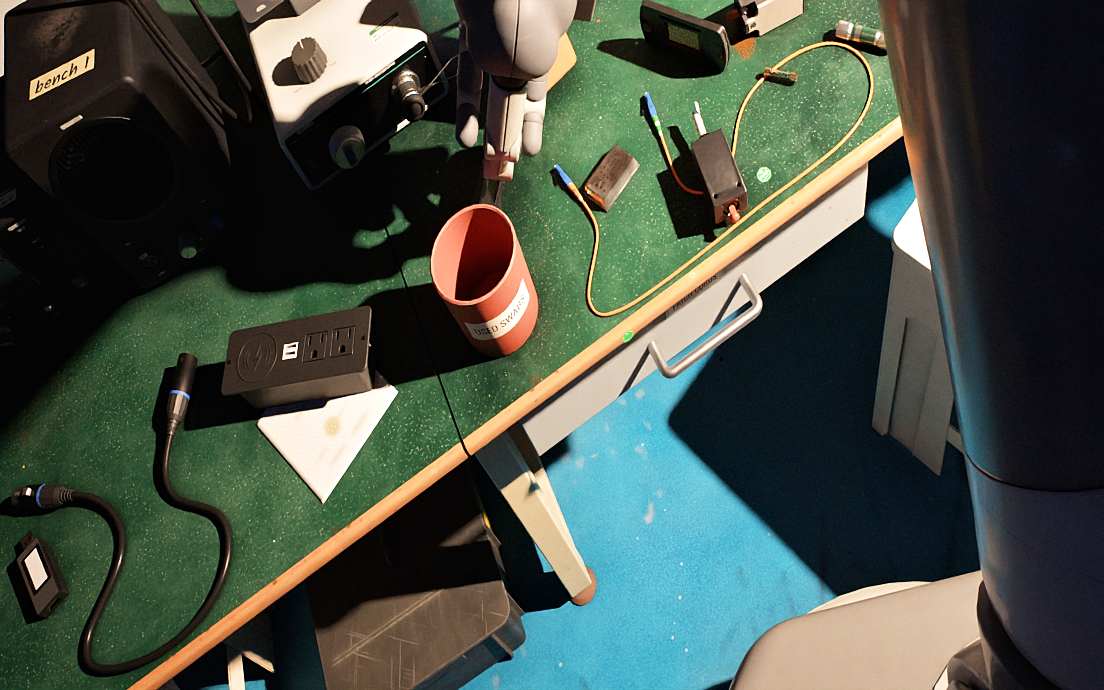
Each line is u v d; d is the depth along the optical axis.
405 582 1.331
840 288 1.492
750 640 1.314
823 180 0.773
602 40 0.904
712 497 1.412
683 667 1.324
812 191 0.773
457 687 1.391
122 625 0.790
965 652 0.412
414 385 0.805
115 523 0.828
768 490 1.393
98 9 0.808
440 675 1.284
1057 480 0.266
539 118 0.787
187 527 0.812
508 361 0.787
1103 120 0.207
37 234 0.864
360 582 1.351
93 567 0.822
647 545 1.411
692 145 0.785
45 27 0.819
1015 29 0.204
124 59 0.773
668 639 1.346
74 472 0.872
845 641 0.545
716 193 0.759
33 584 0.819
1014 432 0.269
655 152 0.832
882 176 1.552
